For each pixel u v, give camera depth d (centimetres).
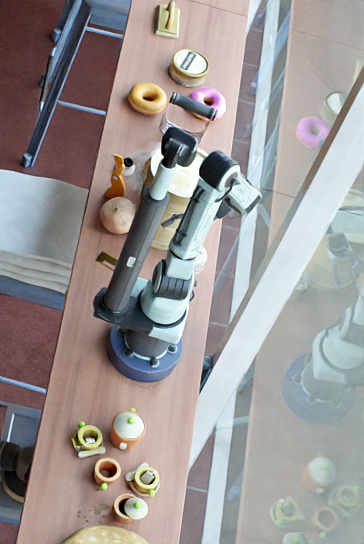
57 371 297.0
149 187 258.4
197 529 387.3
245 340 300.6
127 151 339.6
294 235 269.4
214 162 263.3
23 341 425.8
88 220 323.7
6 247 338.4
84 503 279.9
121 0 417.7
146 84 349.7
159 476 288.4
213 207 269.6
